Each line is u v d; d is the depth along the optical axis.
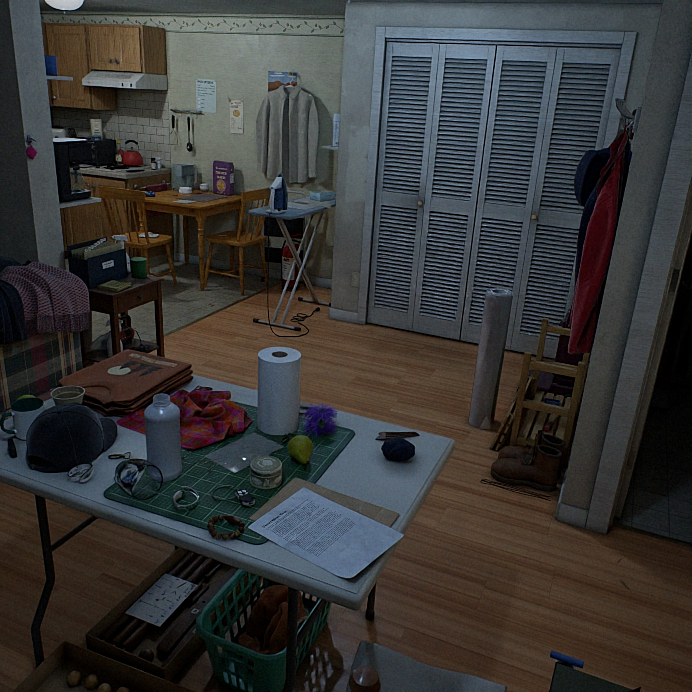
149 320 4.989
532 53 4.127
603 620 2.340
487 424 3.640
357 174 4.810
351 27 4.500
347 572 1.401
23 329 3.055
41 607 1.933
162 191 6.072
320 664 2.093
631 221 2.405
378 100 4.566
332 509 1.608
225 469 1.749
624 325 2.528
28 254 3.573
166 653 2.076
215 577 2.429
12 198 3.485
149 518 1.541
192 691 1.887
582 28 3.956
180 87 6.055
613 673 2.123
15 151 3.380
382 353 4.621
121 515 1.556
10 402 3.139
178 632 2.138
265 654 2.014
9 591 2.312
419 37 4.329
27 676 1.991
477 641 2.217
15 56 3.200
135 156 6.197
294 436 1.935
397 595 2.400
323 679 2.040
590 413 2.688
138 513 1.556
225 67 5.813
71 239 6.335
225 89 5.880
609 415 2.659
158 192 6.005
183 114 6.131
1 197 3.507
